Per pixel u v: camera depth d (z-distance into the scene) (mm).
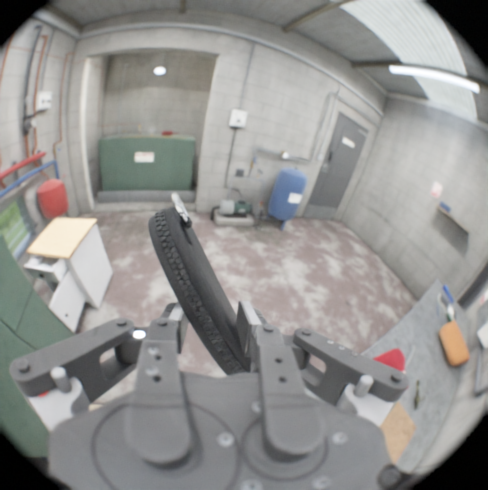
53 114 882
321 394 52
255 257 1976
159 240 91
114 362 56
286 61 1439
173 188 2612
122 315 1092
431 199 1576
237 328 113
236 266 1800
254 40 1185
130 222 2042
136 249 1688
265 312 1405
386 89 1717
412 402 189
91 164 2104
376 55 934
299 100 1826
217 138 1964
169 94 2230
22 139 583
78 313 841
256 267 1844
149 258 1633
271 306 1466
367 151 2564
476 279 750
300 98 1809
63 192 1148
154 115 2390
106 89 1765
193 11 796
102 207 2197
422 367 279
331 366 52
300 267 1978
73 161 1509
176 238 92
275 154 2283
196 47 1160
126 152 2038
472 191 847
